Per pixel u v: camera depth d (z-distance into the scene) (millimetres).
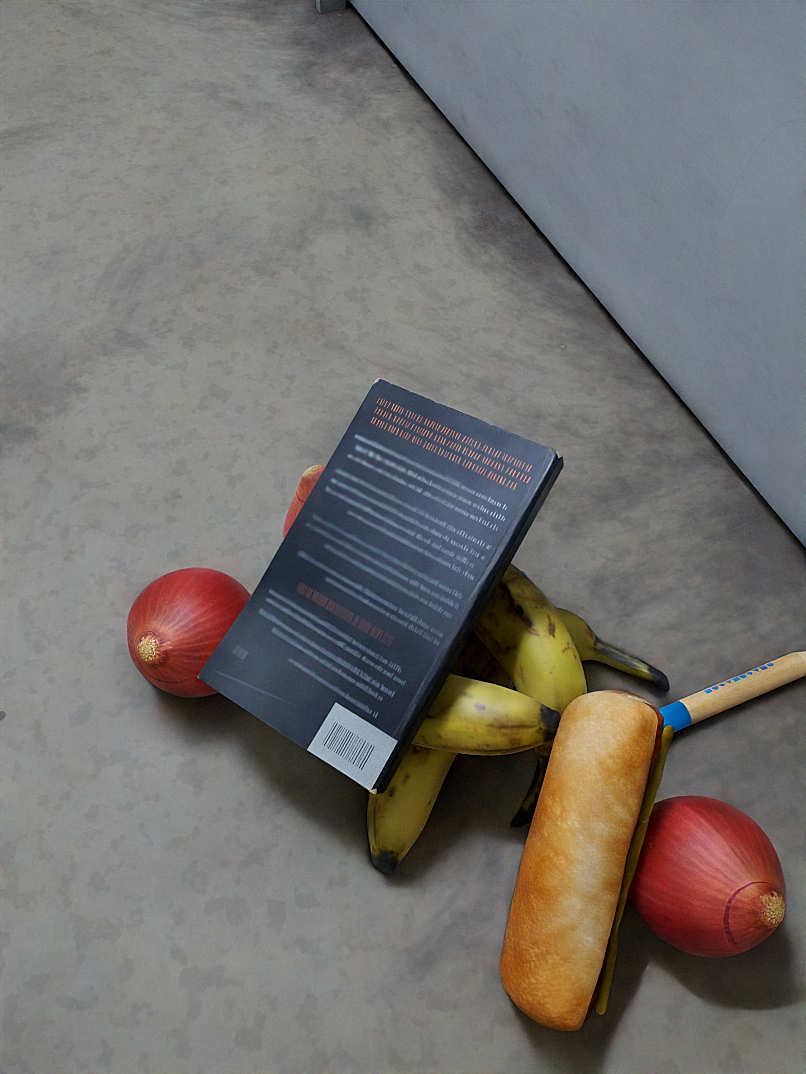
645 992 458
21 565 594
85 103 878
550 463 448
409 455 477
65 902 481
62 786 515
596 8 596
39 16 965
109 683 549
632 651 561
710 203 561
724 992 458
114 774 519
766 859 426
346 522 479
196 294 733
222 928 474
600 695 432
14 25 955
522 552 600
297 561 483
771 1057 442
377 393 496
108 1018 451
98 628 569
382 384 496
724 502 622
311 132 852
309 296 732
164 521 613
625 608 577
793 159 489
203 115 867
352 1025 450
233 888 485
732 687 531
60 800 511
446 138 847
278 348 701
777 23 468
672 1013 452
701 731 532
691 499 623
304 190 806
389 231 775
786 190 501
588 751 417
